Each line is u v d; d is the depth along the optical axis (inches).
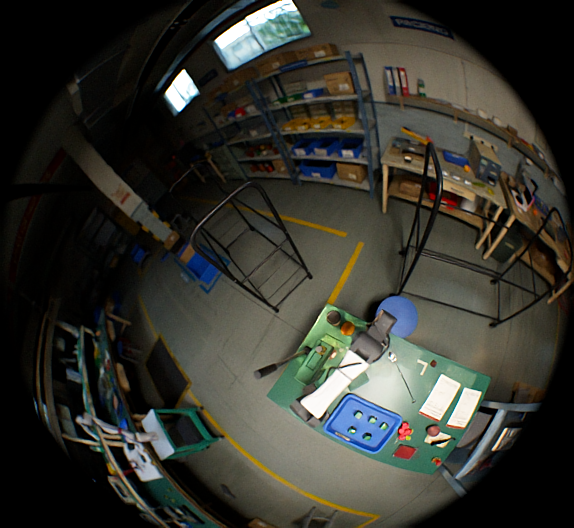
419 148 45.79
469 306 43.32
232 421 53.81
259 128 83.33
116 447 25.48
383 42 19.29
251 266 89.30
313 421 12.67
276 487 32.15
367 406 23.74
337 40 27.75
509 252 33.67
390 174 80.85
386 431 19.61
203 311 86.47
